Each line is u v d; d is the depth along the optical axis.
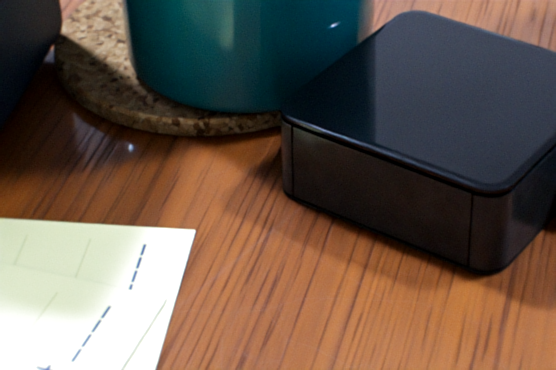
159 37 0.423
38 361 0.353
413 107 0.394
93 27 0.476
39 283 0.377
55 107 0.448
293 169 0.400
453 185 0.369
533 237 0.390
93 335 0.360
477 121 0.388
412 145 0.379
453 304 0.370
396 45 0.421
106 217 0.402
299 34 0.416
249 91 0.423
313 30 0.417
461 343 0.358
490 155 0.375
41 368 0.351
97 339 0.359
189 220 0.400
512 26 0.484
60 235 0.395
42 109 0.448
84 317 0.366
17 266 0.383
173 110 0.435
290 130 0.394
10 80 0.430
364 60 0.414
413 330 0.362
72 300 0.371
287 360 0.354
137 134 0.435
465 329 0.362
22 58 0.437
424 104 0.395
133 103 0.438
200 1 0.408
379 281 0.378
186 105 0.437
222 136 0.434
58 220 0.401
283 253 0.388
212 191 0.411
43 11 0.451
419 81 0.405
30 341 0.359
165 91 0.434
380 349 0.356
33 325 0.364
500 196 0.365
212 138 0.433
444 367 0.351
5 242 0.393
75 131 0.437
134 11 0.428
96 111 0.443
